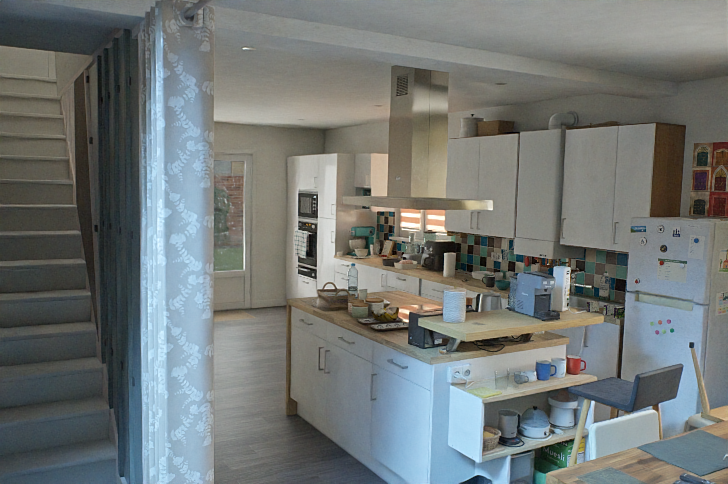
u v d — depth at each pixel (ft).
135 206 10.150
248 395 17.543
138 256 10.055
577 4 8.922
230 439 14.509
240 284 29.455
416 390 11.280
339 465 13.297
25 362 13.389
